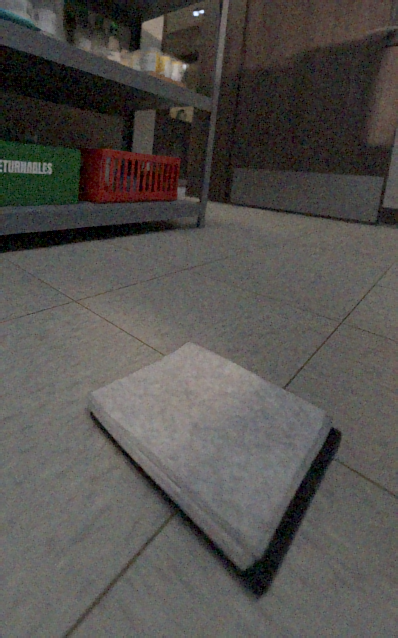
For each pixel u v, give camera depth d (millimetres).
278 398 297
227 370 334
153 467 225
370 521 215
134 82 922
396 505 227
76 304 508
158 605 165
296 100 2023
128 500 216
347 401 331
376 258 988
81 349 386
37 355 368
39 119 1250
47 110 1269
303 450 246
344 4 1831
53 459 241
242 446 246
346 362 402
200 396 297
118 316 478
